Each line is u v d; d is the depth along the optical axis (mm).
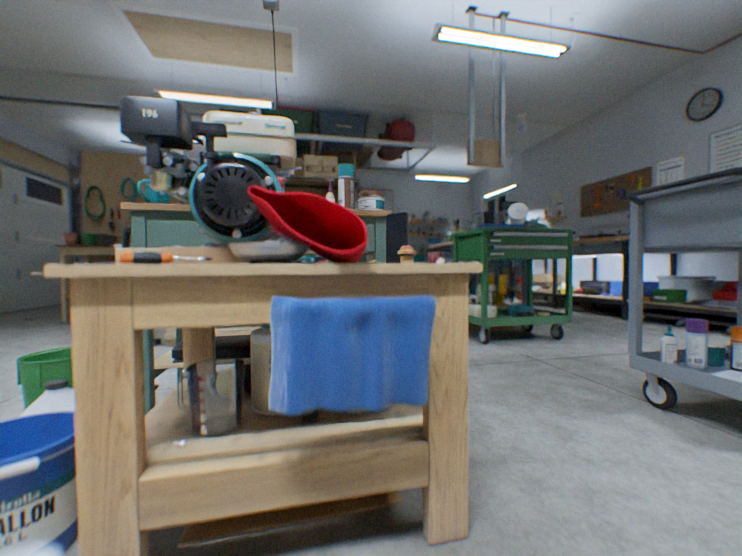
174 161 775
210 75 3763
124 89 4040
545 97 4310
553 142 5515
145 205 1133
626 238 3501
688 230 1213
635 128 4175
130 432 562
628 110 4260
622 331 2951
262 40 3182
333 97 4268
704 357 1332
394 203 7779
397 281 656
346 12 2853
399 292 658
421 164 7063
